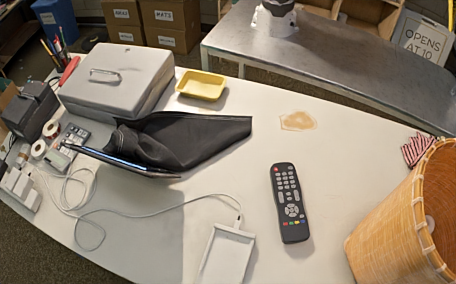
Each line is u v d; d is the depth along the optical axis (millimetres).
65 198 643
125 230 611
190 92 800
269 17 939
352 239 563
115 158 559
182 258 584
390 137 770
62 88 730
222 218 637
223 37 984
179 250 593
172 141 740
